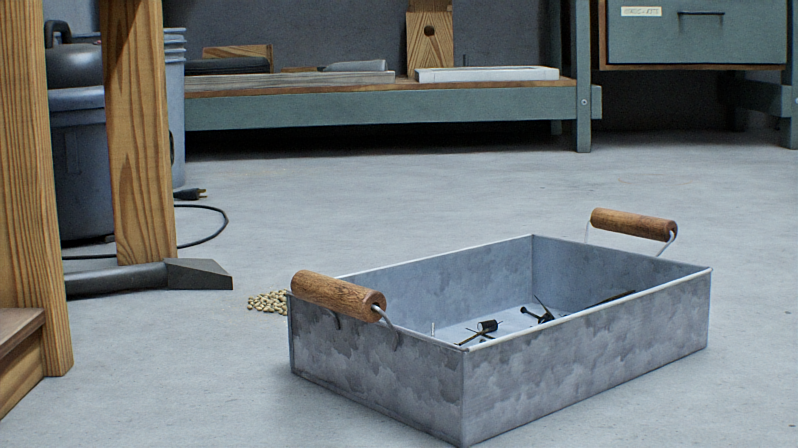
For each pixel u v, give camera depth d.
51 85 1.524
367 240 1.562
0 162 0.905
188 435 0.803
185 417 0.843
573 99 2.551
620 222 1.068
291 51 3.135
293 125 2.579
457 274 1.085
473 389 0.757
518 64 3.130
